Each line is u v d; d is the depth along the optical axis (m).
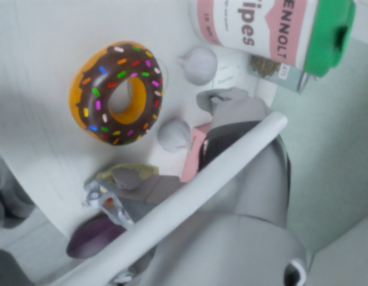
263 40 0.148
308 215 0.550
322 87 0.381
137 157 0.240
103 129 0.132
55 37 0.097
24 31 0.077
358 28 0.245
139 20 0.142
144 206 0.089
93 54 0.116
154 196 0.088
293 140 0.504
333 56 0.111
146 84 0.150
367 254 0.268
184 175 0.370
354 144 0.365
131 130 0.160
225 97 0.126
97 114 0.123
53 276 1.235
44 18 0.083
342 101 0.355
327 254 0.471
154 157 0.271
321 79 0.375
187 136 0.238
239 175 0.060
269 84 0.476
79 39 0.112
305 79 0.287
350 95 0.333
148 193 0.092
